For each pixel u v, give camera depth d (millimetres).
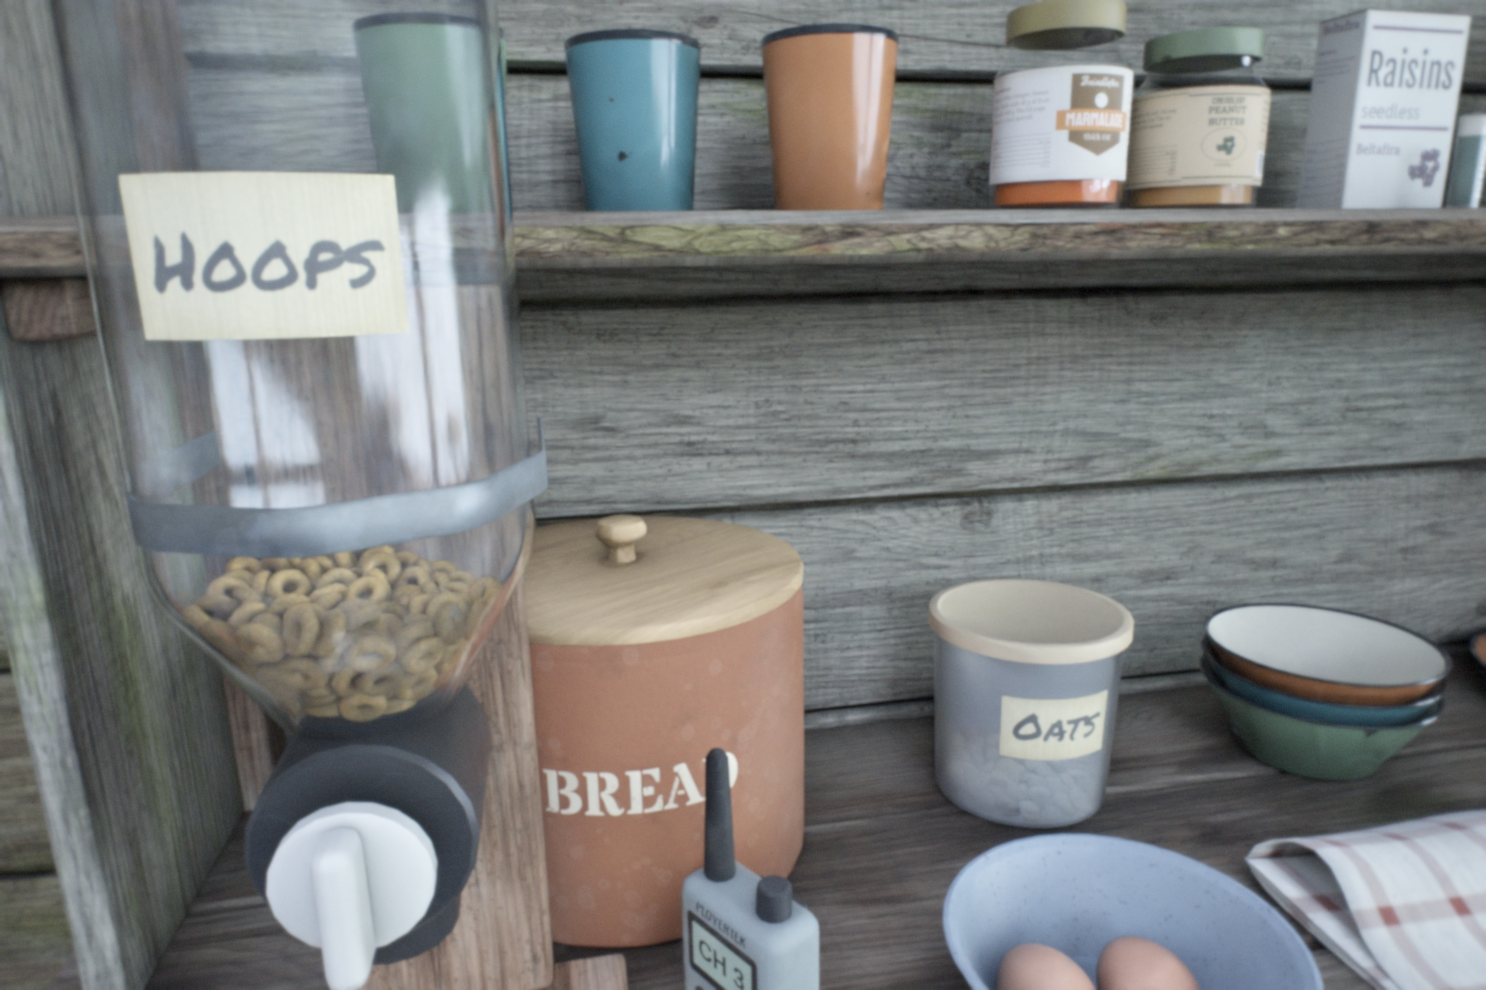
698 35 608
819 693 737
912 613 736
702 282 645
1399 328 760
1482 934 488
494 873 442
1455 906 498
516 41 588
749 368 665
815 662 730
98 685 452
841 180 491
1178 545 768
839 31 469
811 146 487
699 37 608
